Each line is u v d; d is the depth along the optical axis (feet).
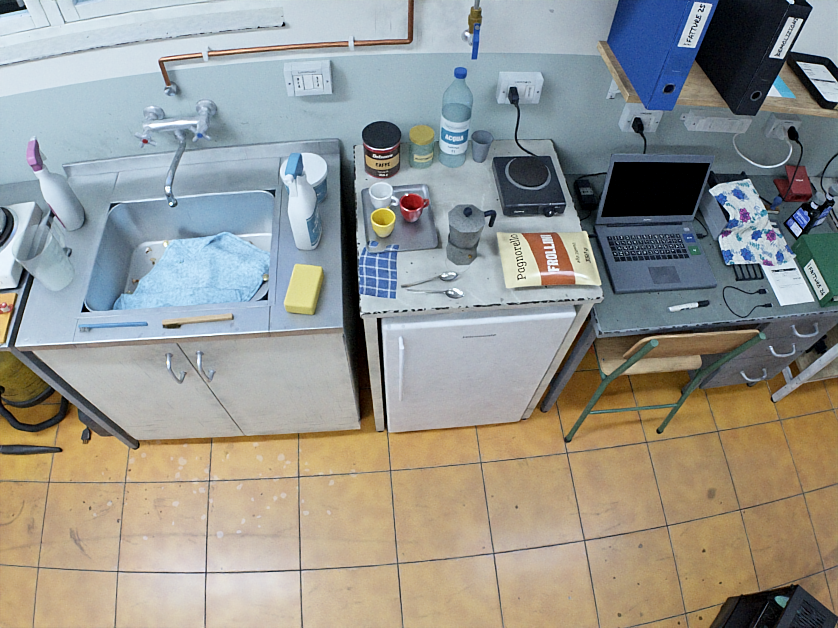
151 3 3.924
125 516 6.038
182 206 4.969
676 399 7.103
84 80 4.170
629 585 5.834
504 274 4.337
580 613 5.673
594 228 5.328
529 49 4.455
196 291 4.869
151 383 4.931
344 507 6.263
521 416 6.598
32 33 3.902
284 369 4.911
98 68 4.101
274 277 4.433
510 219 4.767
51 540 5.791
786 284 5.132
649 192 5.083
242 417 5.816
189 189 4.934
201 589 5.669
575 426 6.437
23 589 5.436
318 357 4.771
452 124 4.622
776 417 6.971
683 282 5.008
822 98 4.088
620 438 6.802
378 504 6.298
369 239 4.589
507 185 4.747
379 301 4.281
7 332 4.066
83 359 4.431
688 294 5.021
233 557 5.888
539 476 6.527
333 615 5.613
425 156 4.900
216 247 5.213
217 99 4.572
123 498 6.161
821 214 5.367
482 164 5.114
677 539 6.113
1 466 6.211
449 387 5.584
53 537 5.813
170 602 5.560
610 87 4.830
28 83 4.071
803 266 5.229
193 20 4.025
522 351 5.039
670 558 5.992
